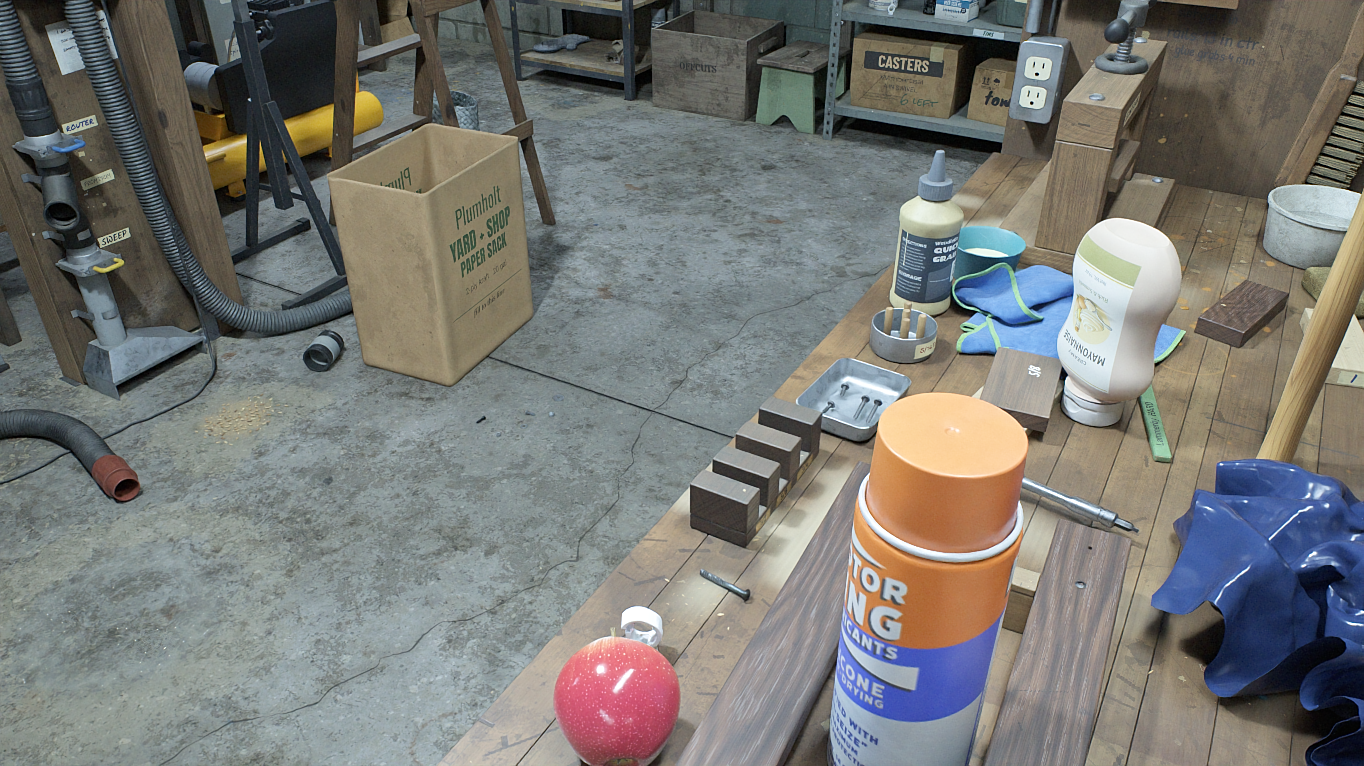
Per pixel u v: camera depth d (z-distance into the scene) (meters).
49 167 2.294
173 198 2.613
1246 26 1.269
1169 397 0.956
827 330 2.823
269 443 2.392
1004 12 3.591
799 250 3.250
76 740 1.695
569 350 2.740
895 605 0.505
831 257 3.207
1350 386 0.969
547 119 4.333
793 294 3.001
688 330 2.827
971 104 3.851
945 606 0.495
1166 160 1.389
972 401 0.512
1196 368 0.999
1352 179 1.288
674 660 0.691
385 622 1.914
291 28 3.598
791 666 0.621
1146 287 0.819
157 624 1.913
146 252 2.636
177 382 2.616
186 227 2.645
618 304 2.955
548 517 2.165
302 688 1.784
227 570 2.034
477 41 5.372
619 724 0.578
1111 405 0.903
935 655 0.513
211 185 2.645
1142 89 1.168
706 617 0.724
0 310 2.723
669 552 0.781
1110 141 1.079
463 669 1.819
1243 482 0.793
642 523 2.147
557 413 2.490
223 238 2.721
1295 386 0.810
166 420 2.473
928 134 4.154
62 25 2.304
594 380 2.614
